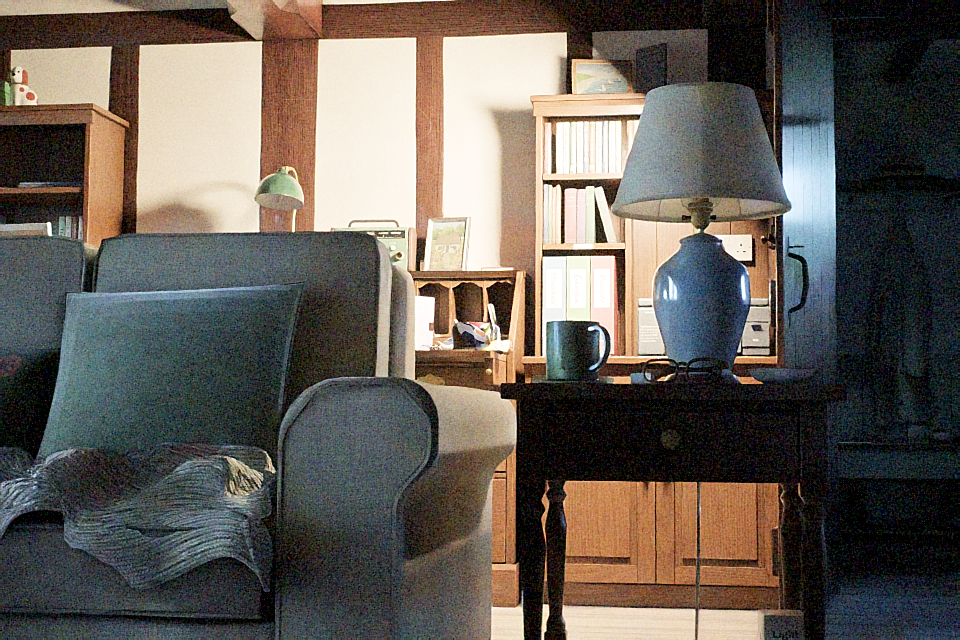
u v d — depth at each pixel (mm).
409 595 1860
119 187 5111
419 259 4984
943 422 7040
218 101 5137
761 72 4865
